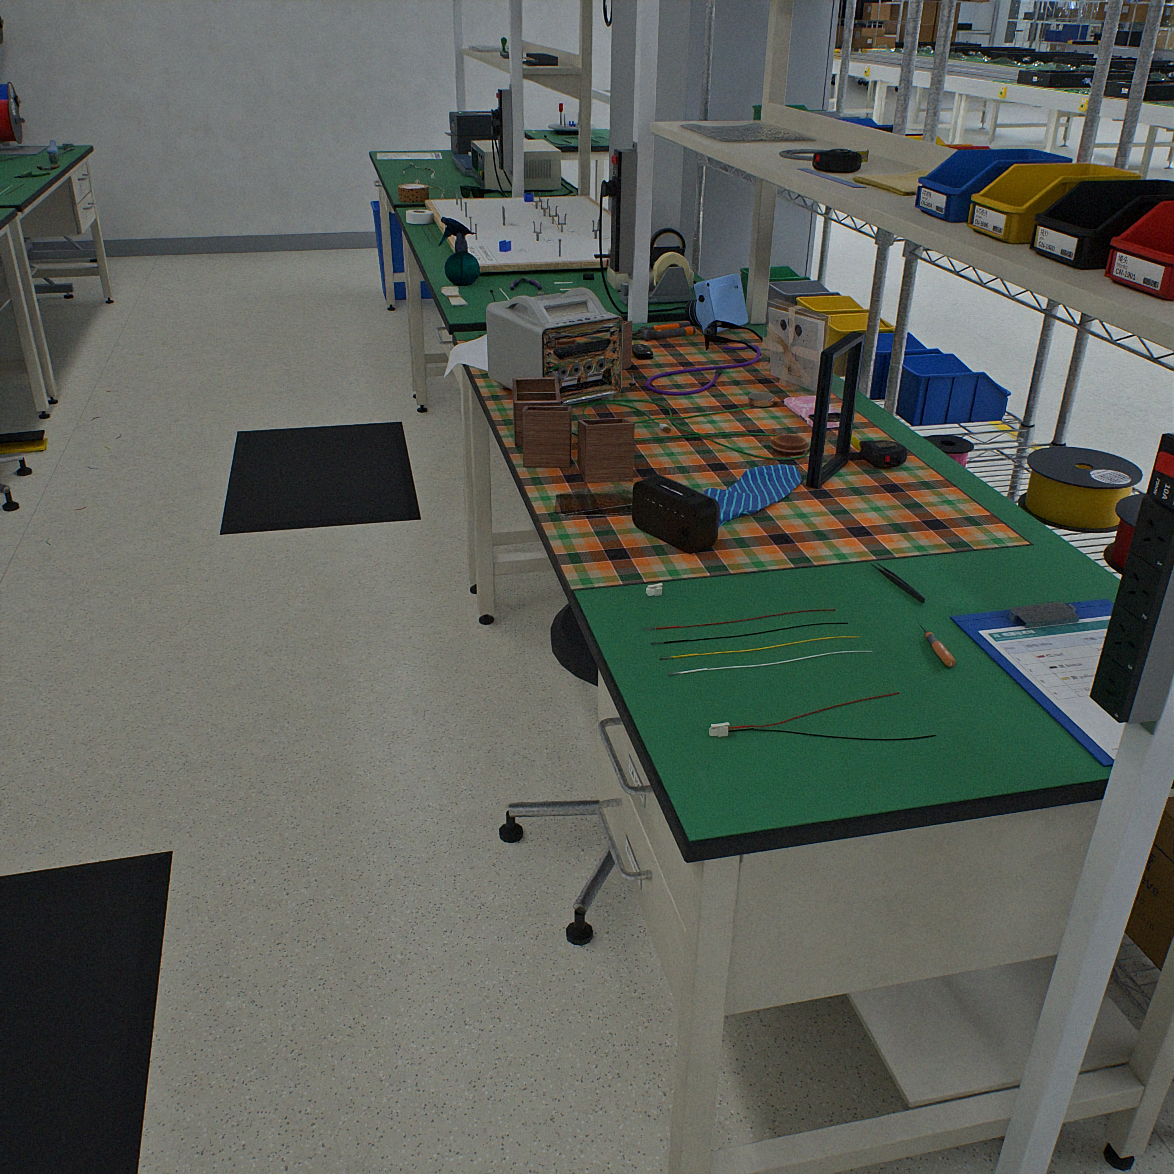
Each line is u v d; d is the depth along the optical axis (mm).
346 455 3904
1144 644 989
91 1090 1660
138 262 6578
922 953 1318
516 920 1986
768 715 1242
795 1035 1775
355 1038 1760
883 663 1341
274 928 1962
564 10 6641
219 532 3369
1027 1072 1318
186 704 2566
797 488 1805
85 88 6274
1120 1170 1578
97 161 6455
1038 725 1231
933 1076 1486
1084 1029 1246
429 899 2029
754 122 2462
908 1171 1573
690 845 1058
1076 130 13509
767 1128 1629
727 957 1184
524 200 3993
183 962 1892
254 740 2448
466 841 2167
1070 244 1192
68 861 2105
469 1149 1594
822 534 1654
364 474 3755
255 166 6654
